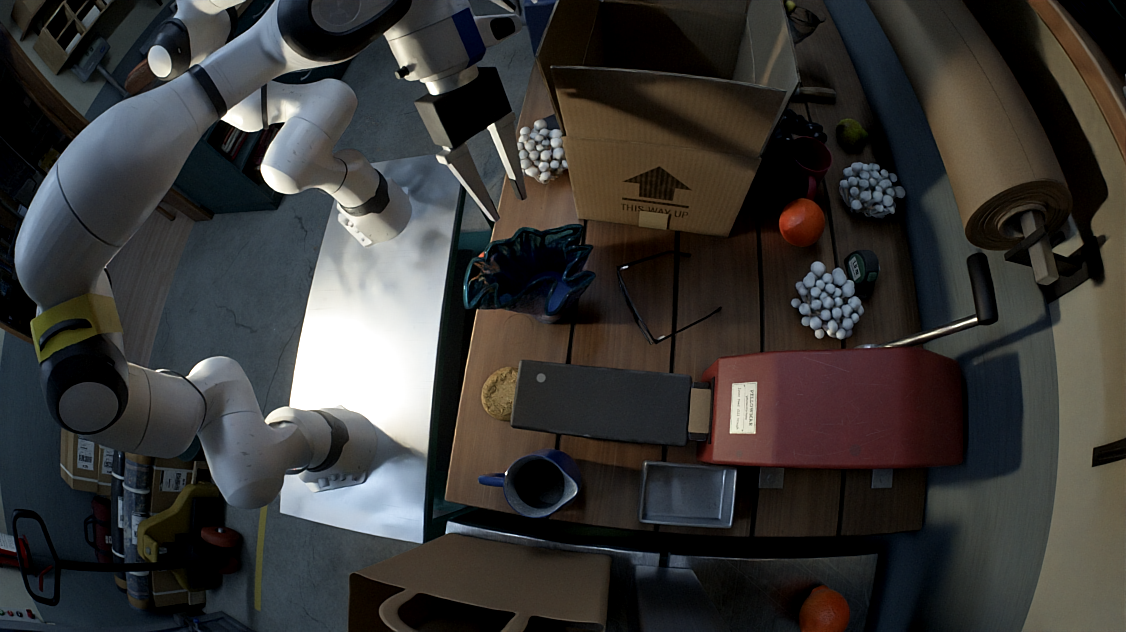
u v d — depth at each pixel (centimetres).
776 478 56.5
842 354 43.0
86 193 17.6
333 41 26.7
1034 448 29.8
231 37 57.1
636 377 57.5
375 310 93.4
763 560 53.5
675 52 72.4
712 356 64.7
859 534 52.1
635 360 66.2
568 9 49.6
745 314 66.1
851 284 58.7
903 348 39.5
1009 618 21.9
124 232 22.5
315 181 71.5
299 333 168.5
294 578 133.9
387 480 80.5
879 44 67.9
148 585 104.5
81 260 19.5
